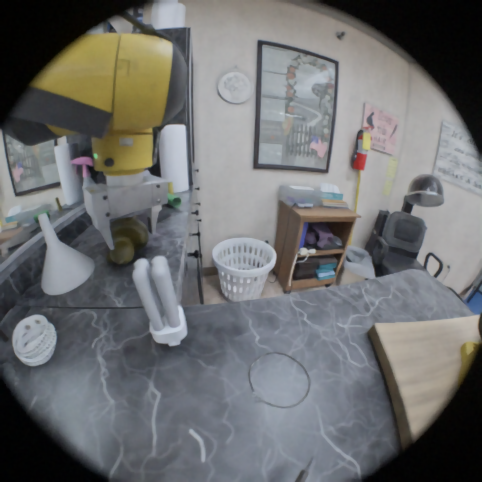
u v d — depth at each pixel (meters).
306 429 0.104
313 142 1.217
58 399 0.099
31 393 0.091
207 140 1.136
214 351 0.172
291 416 0.115
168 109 0.132
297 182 1.399
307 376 0.146
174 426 0.107
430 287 0.238
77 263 0.247
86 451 0.070
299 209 1.211
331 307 0.221
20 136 0.073
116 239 0.287
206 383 0.142
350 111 1.113
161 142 0.628
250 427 0.109
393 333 0.156
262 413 0.119
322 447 0.089
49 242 0.213
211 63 0.852
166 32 0.458
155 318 0.142
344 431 0.096
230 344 0.180
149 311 0.136
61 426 0.079
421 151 1.172
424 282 0.251
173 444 0.094
